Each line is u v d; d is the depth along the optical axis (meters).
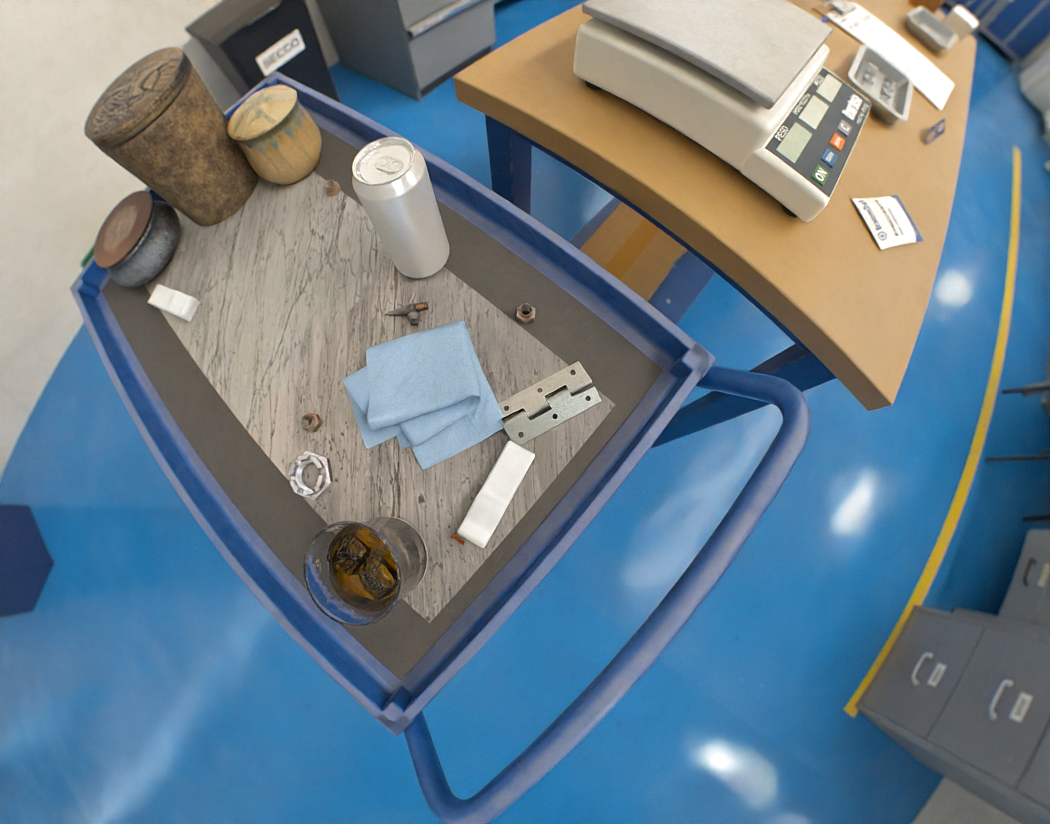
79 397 1.274
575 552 1.184
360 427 0.411
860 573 1.154
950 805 0.843
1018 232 1.463
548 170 1.417
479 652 1.131
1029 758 0.432
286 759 1.046
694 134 0.367
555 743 0.242
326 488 0.394
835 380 1.276
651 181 0.382
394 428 0.409
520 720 1.091
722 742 1.062
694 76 0.312
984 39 2.006
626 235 0.945
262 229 0.458
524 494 0.400
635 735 1.077
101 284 0.458
